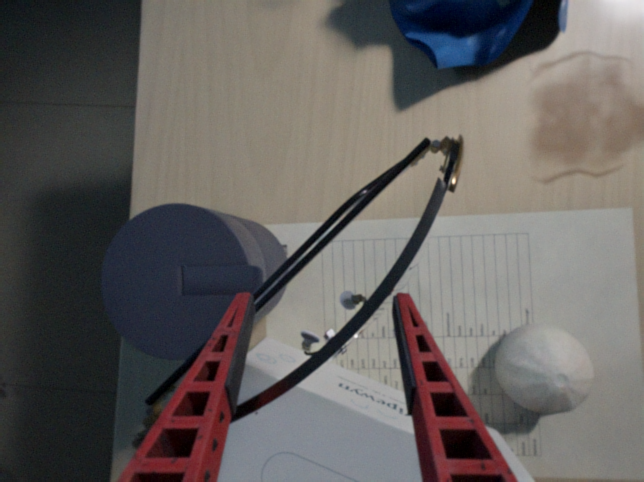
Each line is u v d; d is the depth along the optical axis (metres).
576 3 0.330
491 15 0.326
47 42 1.168
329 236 0.143
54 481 1.137
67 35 1.163
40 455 1.142
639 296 0.321
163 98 0.358
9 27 1.179
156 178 0.357
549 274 0.326
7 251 1.165
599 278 0.323
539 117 0.330
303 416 0.262
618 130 0.324
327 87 0.346
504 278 0.329
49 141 1.161
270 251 0.280
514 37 0.333
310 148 0.346
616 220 0.323
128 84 1.144
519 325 0.327
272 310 0.345
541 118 0.329
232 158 0.352
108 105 1.148
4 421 1.154
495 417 0.327
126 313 0.231
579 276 0.324
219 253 0.225
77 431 1.135
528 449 0.325
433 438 0.084
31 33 1.172
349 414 0.260
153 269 0.229
